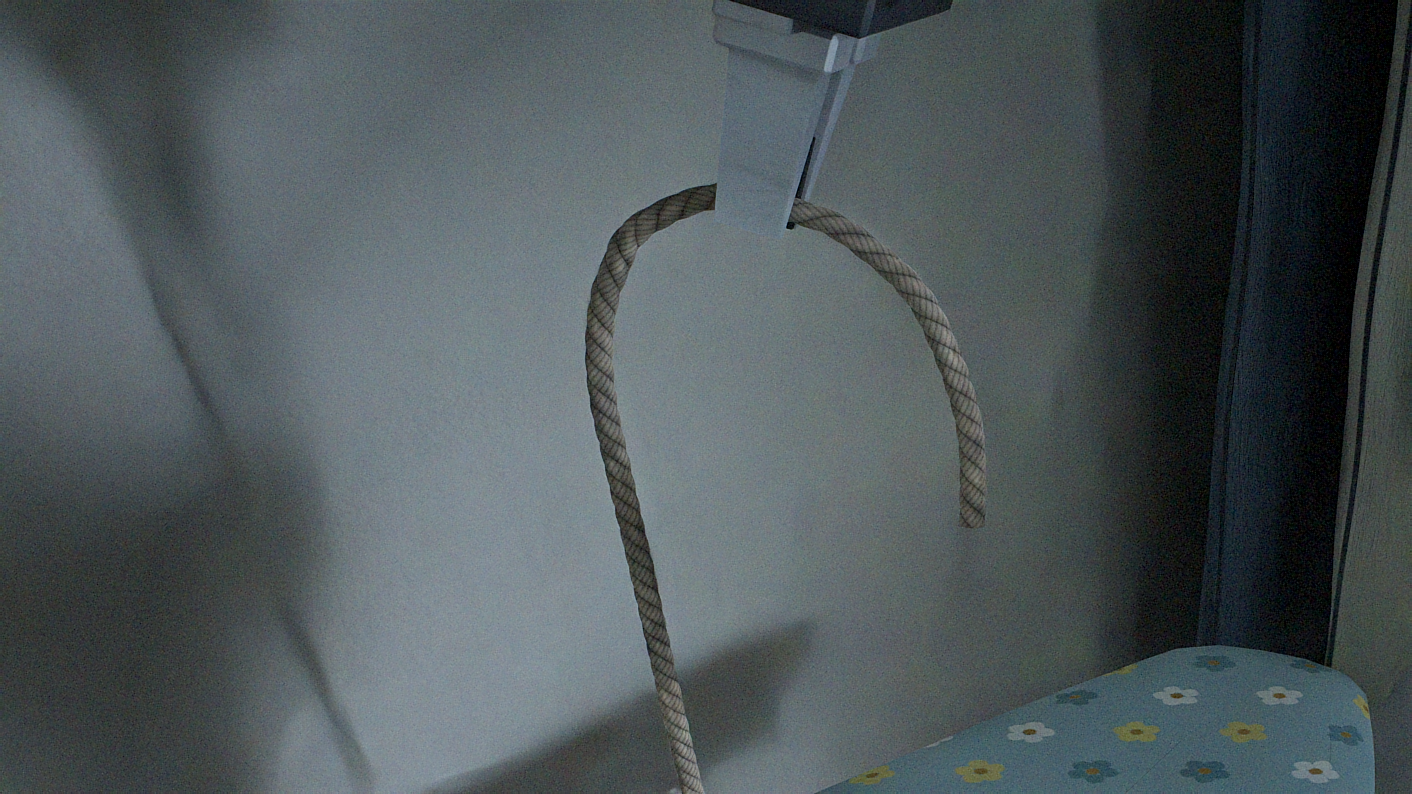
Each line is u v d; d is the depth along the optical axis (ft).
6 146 1.596
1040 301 3.541
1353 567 3.903
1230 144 4.134
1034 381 3.642
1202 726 2.479
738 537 2.869
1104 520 4.246
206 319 1.843
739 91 1.391
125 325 1.763
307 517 2.055
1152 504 4.497
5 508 1.716
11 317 1.655
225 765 2.075
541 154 2.187
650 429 2.568
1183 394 4.423
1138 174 3.743
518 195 2.176
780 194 1.463
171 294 1.797
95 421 1.770
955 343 1.583
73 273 1.695
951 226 3.129
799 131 1.412
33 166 1.624
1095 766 2.368
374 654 2.229
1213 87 3.934
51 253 1.669
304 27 1.827
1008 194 3.272
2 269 1.632
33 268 1.658
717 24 1.336
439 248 2.092
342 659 2.183
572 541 2.498
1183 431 4.513
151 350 1.799
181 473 1.881
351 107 1.913
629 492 1.745
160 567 1.899
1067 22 3.246
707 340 2.615
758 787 3.209
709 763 3.030
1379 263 3.324
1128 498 4.335
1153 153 3.773
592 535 2.534
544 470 2.394
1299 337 3.707
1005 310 3.421
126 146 1.698
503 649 2.447
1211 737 2.449
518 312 2.246
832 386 2.963
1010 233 3.331
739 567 2.902
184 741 2.009
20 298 1.657
